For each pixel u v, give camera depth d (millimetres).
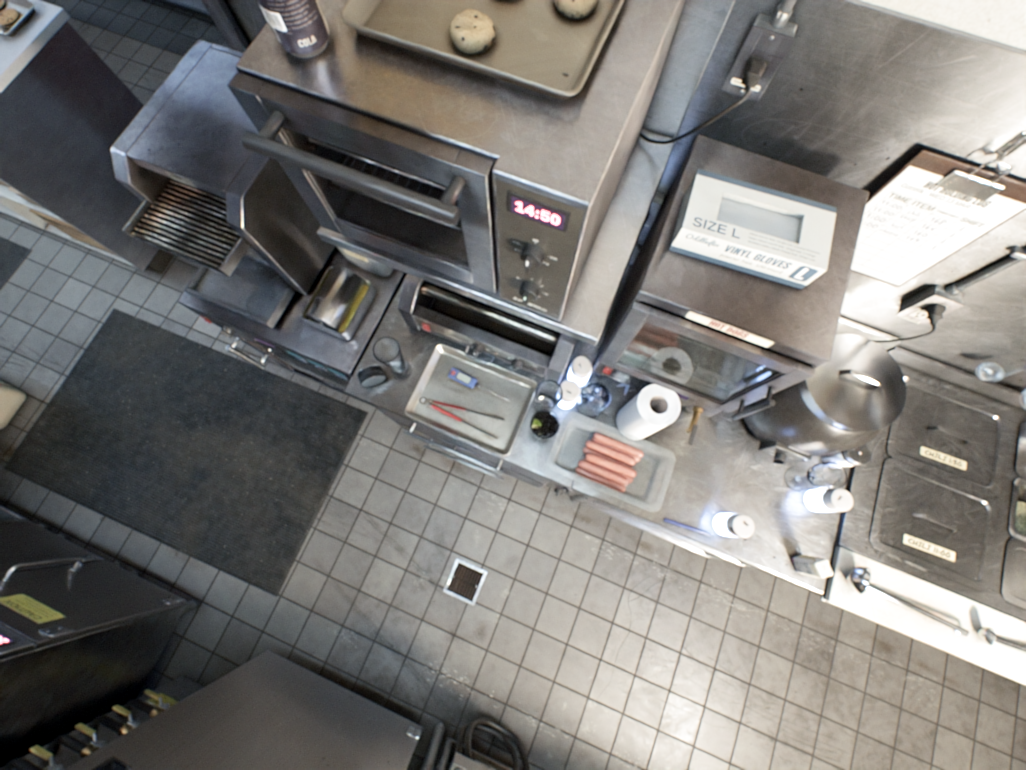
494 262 729
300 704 1514
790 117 844
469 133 541
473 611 1946
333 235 913
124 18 2864
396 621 1934
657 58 612
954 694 1868
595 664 1894
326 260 1416
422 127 543
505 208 585
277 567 1986
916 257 974
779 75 786
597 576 1987
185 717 1239
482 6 596
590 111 551
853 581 1144
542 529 2039
